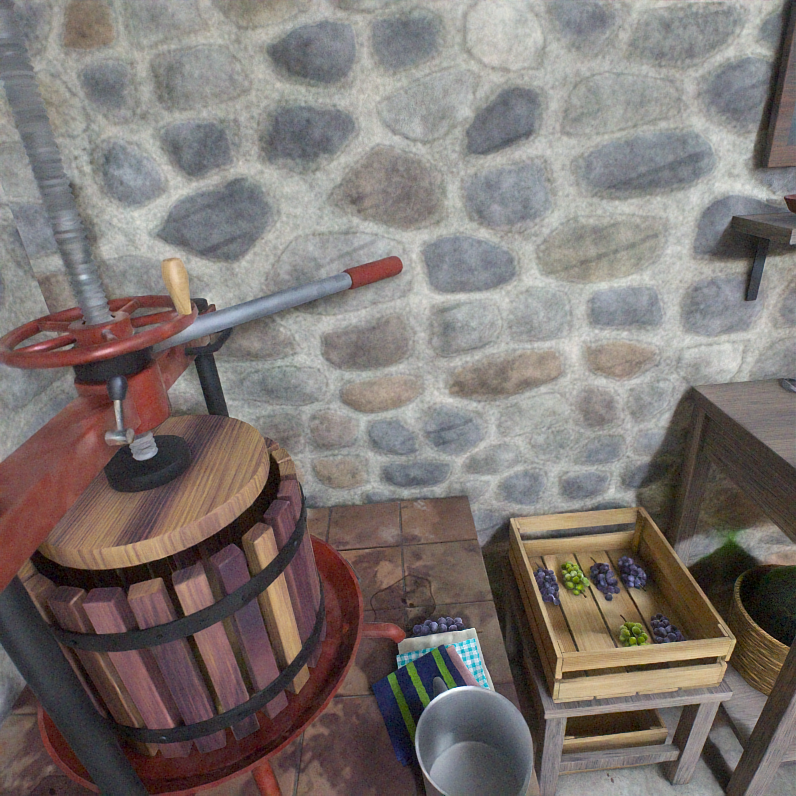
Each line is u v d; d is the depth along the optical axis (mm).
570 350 1187
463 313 1126
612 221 1054
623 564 1316
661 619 1164
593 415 1259
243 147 977
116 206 1015
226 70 907
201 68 901
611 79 935
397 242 1065
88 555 510
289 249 1061
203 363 827
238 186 999
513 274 1098
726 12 889
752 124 977
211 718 601
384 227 1052
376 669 905
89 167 982
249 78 923
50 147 464
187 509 552
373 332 1140
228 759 618
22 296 1034
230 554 547
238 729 629
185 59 898
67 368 1145
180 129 950
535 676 1108
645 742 1215
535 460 1327
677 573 1177
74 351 460
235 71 913
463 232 1059
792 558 1508
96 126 950
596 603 1266
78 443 449
